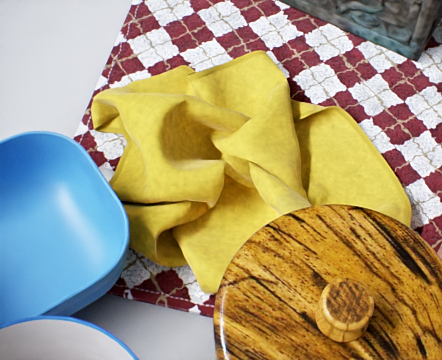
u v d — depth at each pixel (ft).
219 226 1.496
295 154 1.558
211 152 1.587
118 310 1.419
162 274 1.449
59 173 1.483
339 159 1.611
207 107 1.520
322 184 1.570
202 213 1.491
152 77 1.646
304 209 1.016
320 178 1.581
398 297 0.964
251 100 1.657
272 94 1.600
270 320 0.939
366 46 1.787
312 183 1.563
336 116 1.651
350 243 0.993
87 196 1.465
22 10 1.778
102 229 1.443
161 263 1.425
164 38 1.749
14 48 1.718
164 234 1.477
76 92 1.669
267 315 0.941
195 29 1.771
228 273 0.967
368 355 0.927
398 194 1.549
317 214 1.010
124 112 1.494
